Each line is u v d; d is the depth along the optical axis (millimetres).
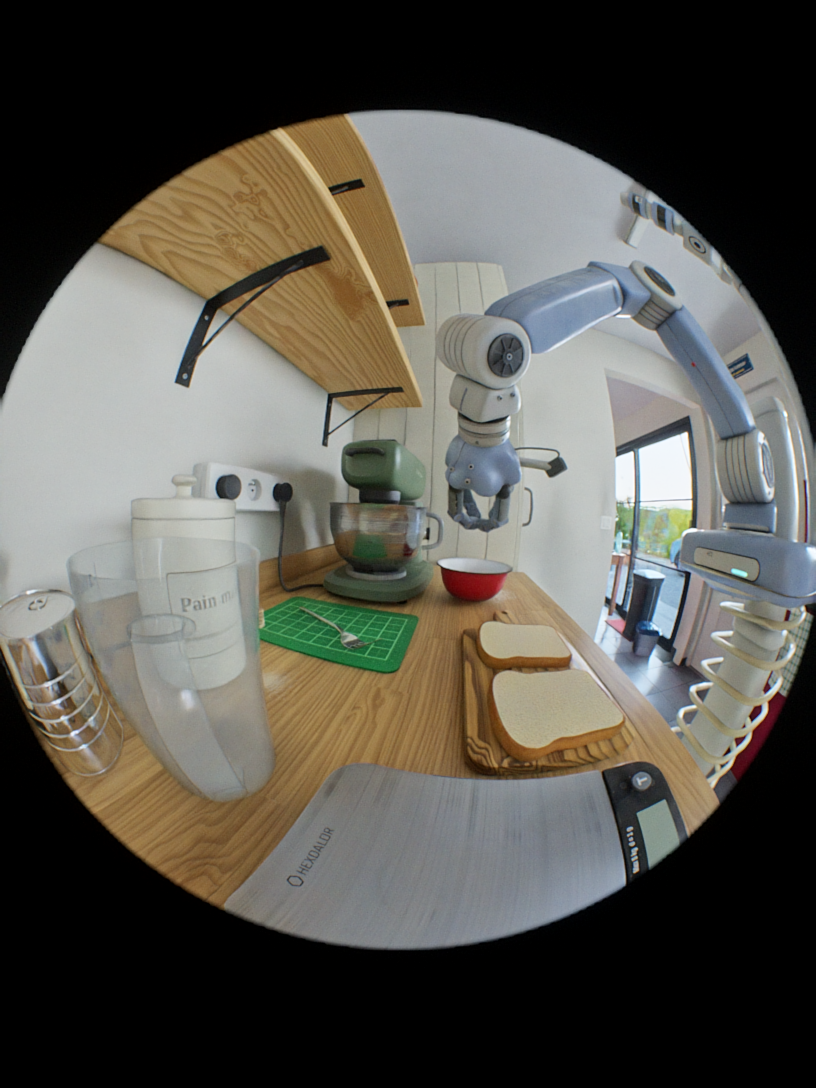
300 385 561
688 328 112
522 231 561
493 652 261
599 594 1292
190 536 169
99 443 147
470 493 394
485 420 235
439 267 774
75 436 107
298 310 318
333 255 204
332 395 702
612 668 227
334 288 275
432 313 806
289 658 266
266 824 65
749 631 118
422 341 824
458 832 66
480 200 423
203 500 177
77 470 121
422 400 780
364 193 205
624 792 54
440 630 379
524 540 1385
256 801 80
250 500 403
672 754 65
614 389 1974
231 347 325
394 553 488
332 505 508
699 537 213
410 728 177
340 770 111
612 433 1212
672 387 1020
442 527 529
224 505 201
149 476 237
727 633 209
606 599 2876
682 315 108
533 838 51
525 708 163
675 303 103
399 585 490
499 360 185
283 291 262
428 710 201
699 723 161
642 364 1077
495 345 173
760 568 74
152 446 234
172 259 102
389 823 74
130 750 60
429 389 834
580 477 1287
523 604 494
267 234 138
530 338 182
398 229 333
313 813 74
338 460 824
